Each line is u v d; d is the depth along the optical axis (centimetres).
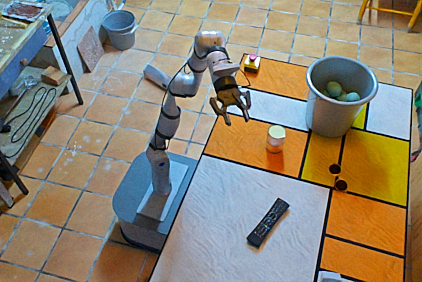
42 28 229.8
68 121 286.4
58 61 278.8
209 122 285.5
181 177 221.9
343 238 155.1
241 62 214.3
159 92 303.0
